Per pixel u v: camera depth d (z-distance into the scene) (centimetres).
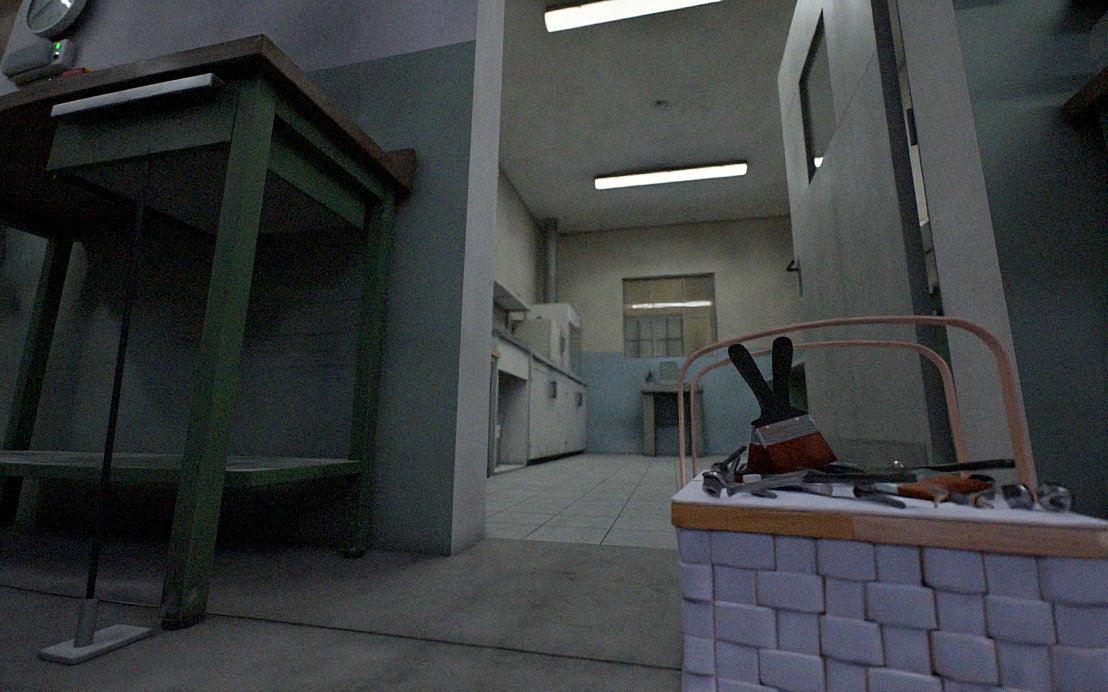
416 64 131.6
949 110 103.4
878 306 135.9
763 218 617.1
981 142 94.5
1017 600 36.8
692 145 464.3
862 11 138.0
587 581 87.2
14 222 130.8
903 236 119.2
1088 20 93.9
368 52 136.6
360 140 101.7
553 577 89.5
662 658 57.6
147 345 135.3
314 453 116.3
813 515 42.4
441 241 119.0
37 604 72.4
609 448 608.5
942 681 37.9
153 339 135.2
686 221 633.5
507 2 309.9
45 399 140.6
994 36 97.7
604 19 310.2
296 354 122.9
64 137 89.0
